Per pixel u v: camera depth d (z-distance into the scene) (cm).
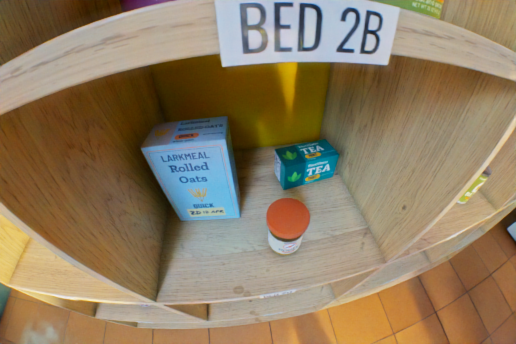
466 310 67.1
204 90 43.8
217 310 54.8
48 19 11.3
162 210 38.8
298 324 79.4
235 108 48.3
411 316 73.5
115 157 24.6
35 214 11.0
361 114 35.3
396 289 85.6
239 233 37.8
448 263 89.9
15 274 26.1
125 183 26.5
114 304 53.0
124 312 51.5
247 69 42.0
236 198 36.1
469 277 80.0
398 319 74.0
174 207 36.6
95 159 20.2
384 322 74.4
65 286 27.0
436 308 73.1
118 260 21.3
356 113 37.0
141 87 33.9
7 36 7.6
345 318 79.1
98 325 72.6
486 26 10.1
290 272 31.7
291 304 55.7
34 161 11.5
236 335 76.5
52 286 26.4
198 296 28.8
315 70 44.1
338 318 79.6
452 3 12.4
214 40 5.3
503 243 88.8
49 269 28.9
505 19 8.1
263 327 79.2
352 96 37.2
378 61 6.2
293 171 42.1
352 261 32.2
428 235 33.8
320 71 44.4
